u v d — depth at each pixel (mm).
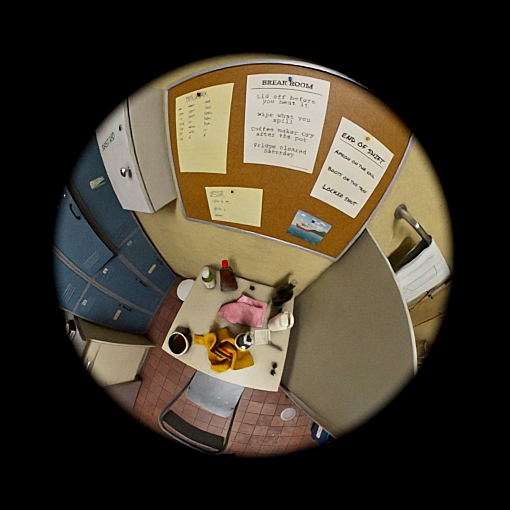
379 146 93
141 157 175
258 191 307
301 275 568
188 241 643
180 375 652
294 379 317
